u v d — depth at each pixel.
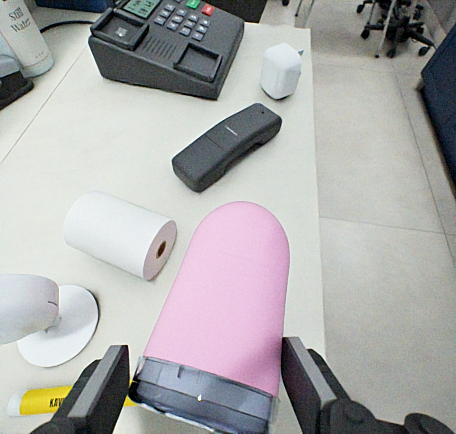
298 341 0.112
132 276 0.253
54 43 0.443
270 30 0.490
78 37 0.454
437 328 0.959
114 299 0.242
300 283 0.256
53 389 0.197
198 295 0.111
